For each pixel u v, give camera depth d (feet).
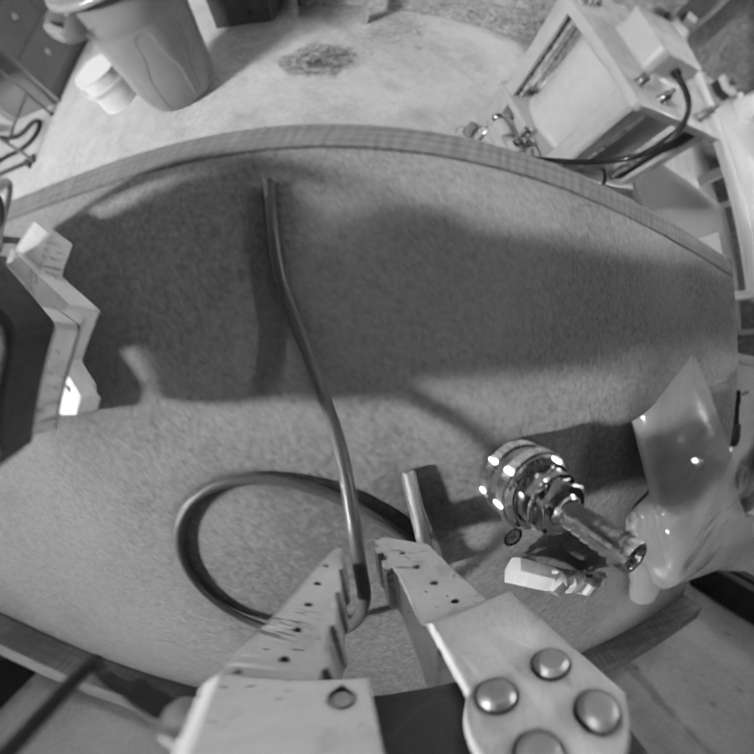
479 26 3.486
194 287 0.353
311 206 0.362
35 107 2.557
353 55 3.355
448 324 0.385
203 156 0.340
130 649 0.359
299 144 0.353
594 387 0.411
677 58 0.772
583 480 0.418
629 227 0.410
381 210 0.370
